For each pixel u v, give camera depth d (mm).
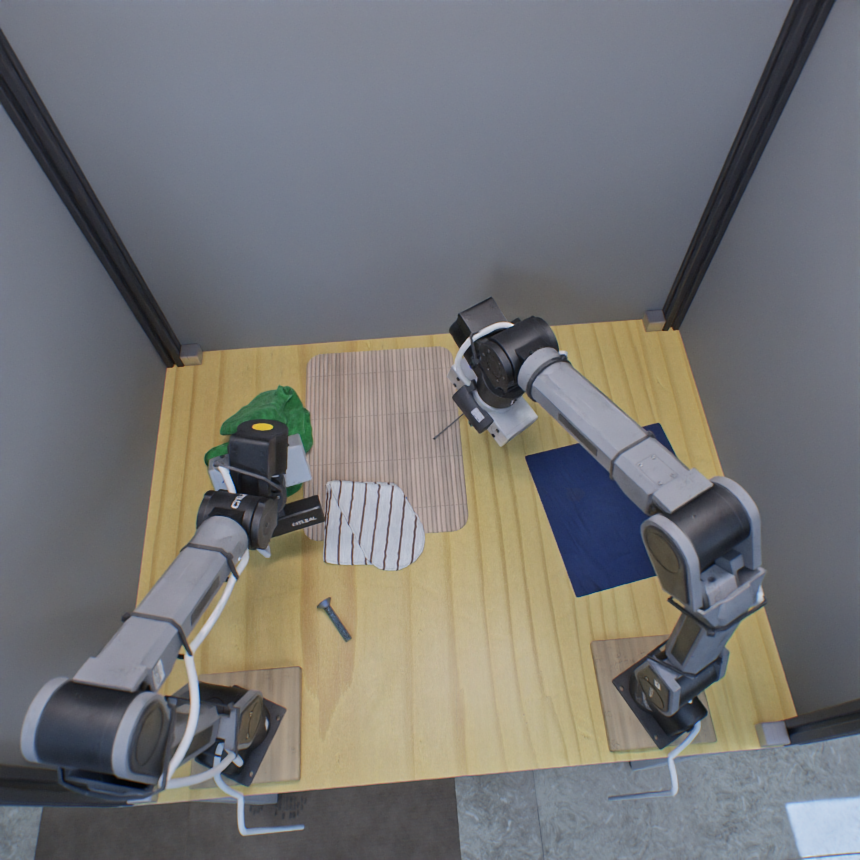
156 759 550
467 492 1083
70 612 820
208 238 989
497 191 956
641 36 778
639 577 1013
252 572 1026
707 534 587
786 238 859
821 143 773
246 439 784
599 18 756
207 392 1178
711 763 1597
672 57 803
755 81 839
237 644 976
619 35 775
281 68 777
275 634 982
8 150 764
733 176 928
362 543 1034
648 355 1202
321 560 1034
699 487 610
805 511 863
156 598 625
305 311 1146
